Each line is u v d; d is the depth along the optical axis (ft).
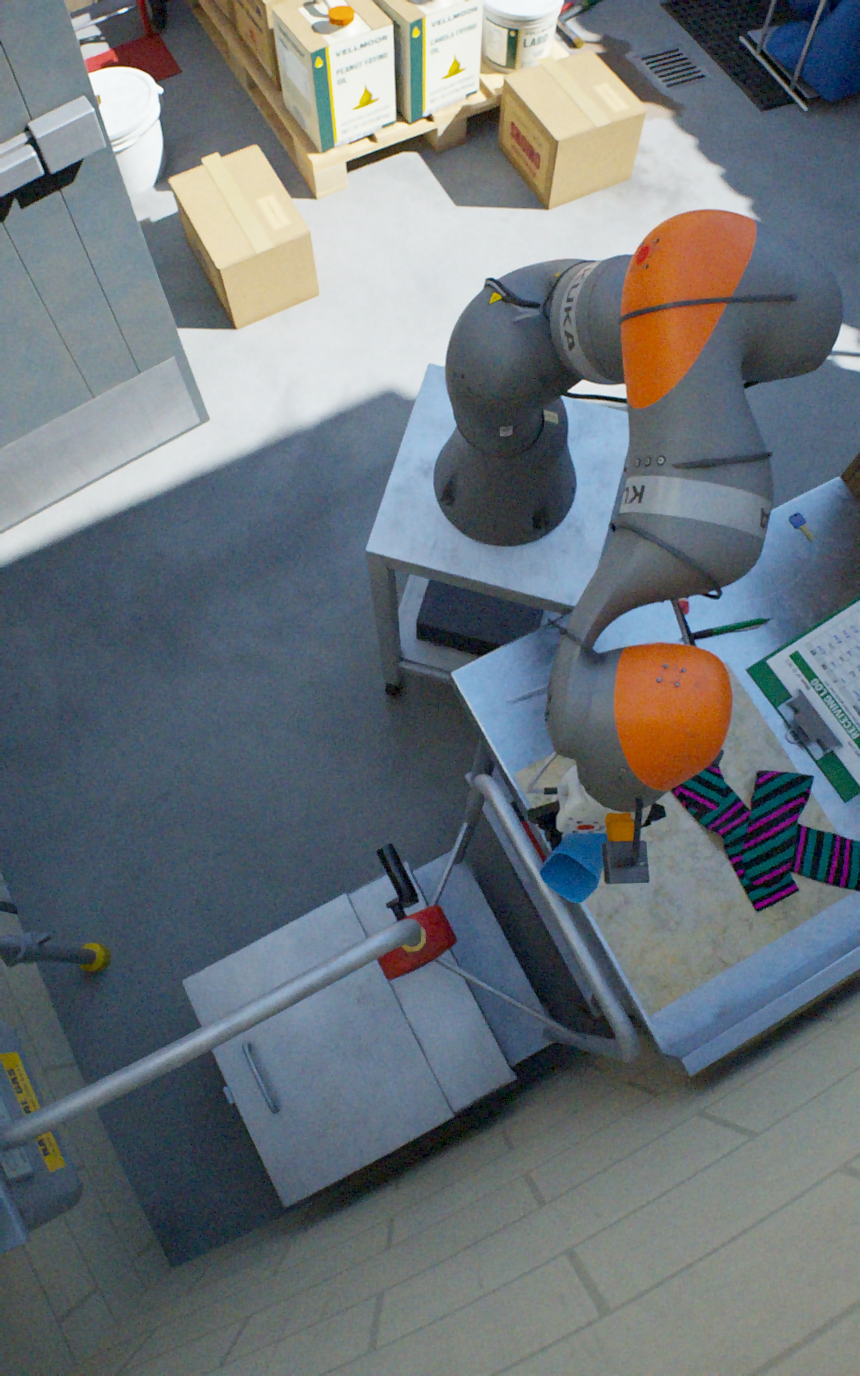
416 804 7.151
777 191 9.146
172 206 8.974
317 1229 5.115
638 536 2.761
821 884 4.150
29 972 6.533
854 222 9.047
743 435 2.680
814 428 8.250
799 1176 2.288
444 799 7.165
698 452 2.670
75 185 5.449
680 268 2.593
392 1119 5.384
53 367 6.610
